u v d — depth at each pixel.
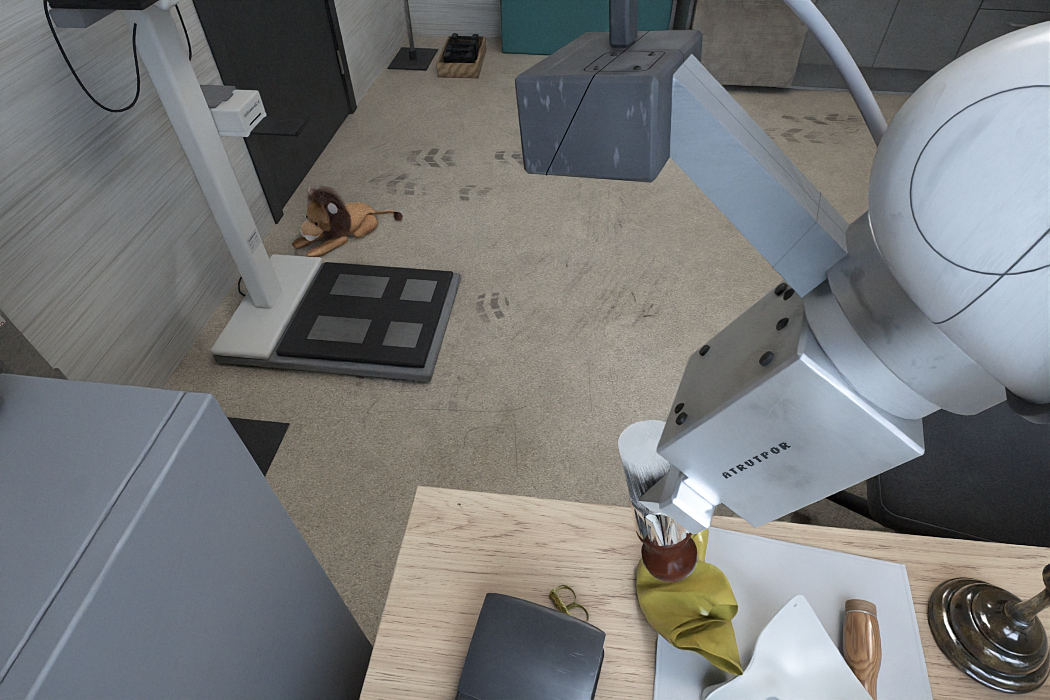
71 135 1.337
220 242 1.932
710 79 0.200
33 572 0.316
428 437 1.597
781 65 2.920
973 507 0.949
